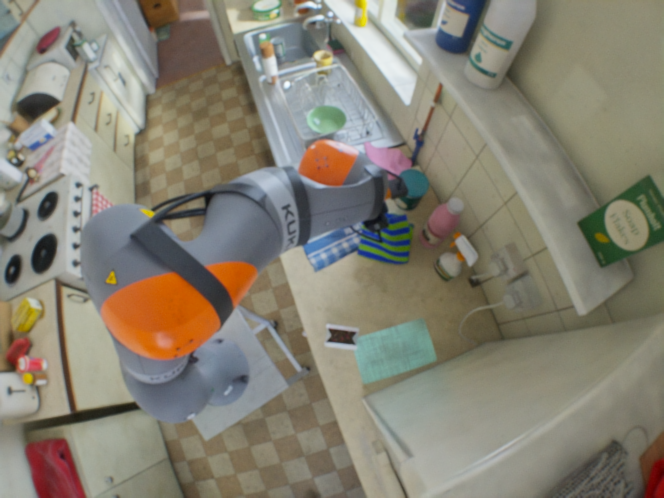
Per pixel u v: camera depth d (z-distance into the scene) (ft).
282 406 5.423
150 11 9.020
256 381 3.092
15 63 3.928
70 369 3.024
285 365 5.683
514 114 1.622
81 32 5.086
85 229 0.926
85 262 0.885
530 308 2.197
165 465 4.580
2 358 2.570
